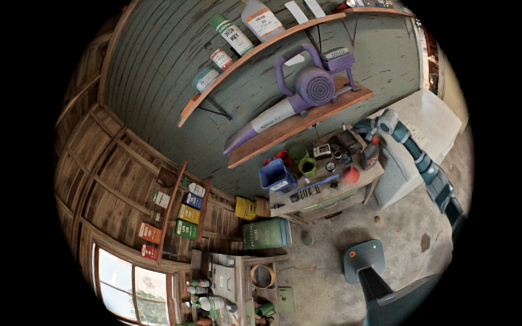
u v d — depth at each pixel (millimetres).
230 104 714
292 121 569
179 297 435
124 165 629
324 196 674
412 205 573
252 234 1278
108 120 475
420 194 528
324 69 396
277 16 307
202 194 1108
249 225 1390
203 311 417
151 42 258
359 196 969
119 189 530
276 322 547
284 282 1023
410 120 380
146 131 759
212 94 642
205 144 950
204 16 260
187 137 874
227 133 891
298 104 486
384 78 457
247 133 615
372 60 392
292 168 940
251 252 1480
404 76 353
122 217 470
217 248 1160
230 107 729
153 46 290
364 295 209
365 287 262
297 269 1060
